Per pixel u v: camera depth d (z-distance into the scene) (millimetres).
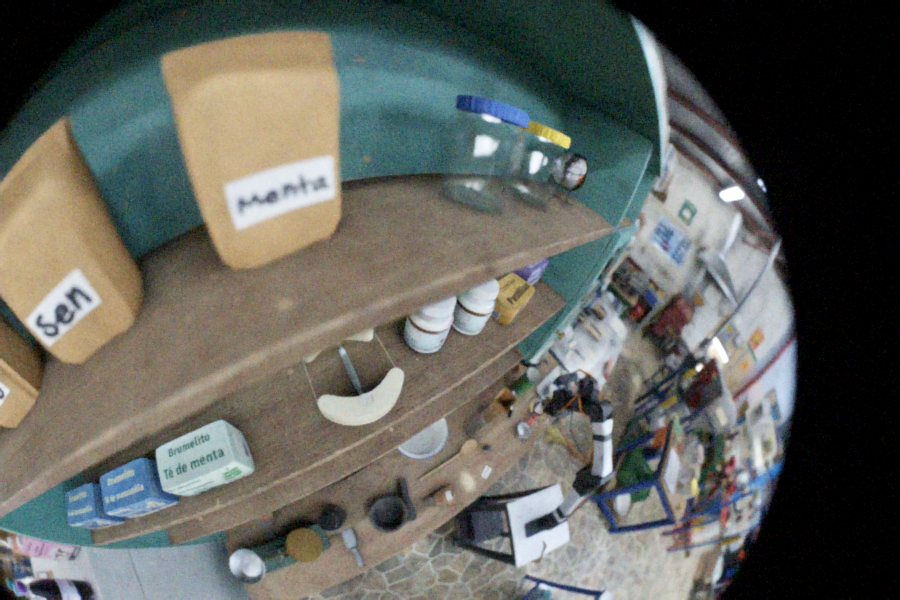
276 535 725
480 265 156
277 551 661
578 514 1339
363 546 719
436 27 100
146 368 105
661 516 988
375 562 683
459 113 223
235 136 79
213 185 94
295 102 81
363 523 770
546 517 708
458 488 837
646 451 1354
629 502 1103
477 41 117
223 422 279
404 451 863
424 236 174
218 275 148
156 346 113
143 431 96
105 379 99
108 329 109
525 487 1558
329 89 85
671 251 3441
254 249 136
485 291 368
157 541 361
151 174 132
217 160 85
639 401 1813
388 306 134
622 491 1045
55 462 60
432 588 1175
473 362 419
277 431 346
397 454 921
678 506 500
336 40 103
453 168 304
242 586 719
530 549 675
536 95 205
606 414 499
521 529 734
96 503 179
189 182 164
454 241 173
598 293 1542
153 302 136
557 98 210
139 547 290
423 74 162
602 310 1494
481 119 239
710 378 680
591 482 493
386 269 148
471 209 217
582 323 1424
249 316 125
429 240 171
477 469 876
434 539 1394
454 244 170
